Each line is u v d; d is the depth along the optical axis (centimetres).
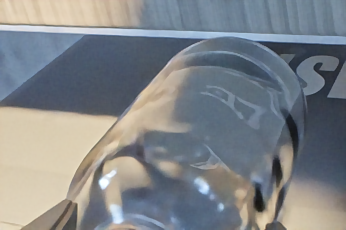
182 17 28.2
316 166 40.3
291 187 39.4
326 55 49.3
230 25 27.6
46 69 55.7
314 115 44.2
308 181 39.5
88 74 53.6
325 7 25.5
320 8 25.6
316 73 47.7
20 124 49.9
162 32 29.3
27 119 50.2
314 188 38.9
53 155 46.1
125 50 55.4
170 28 28.8
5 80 158.5
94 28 30.6
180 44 54.5
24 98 52.6
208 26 28.0
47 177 40.9
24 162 46.1
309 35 26.7
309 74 47.8
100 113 49.0
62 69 55.0
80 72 54.0
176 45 54.5
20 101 52.4
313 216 34.3
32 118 50.2
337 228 33.4
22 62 153.2
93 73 53.5
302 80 47.5
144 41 56.0
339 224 33.6
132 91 50.5
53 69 55.2
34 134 48.5
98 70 53.8
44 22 31.3
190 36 28.9
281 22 26.6
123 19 29.5
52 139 47.6
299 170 40.4
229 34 28.1
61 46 146.0
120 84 51.5
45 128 48.8
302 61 49.3
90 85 52.2
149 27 29.2
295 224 34.2
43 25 31.6
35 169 45.3
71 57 56.2
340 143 41.5
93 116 48.9
